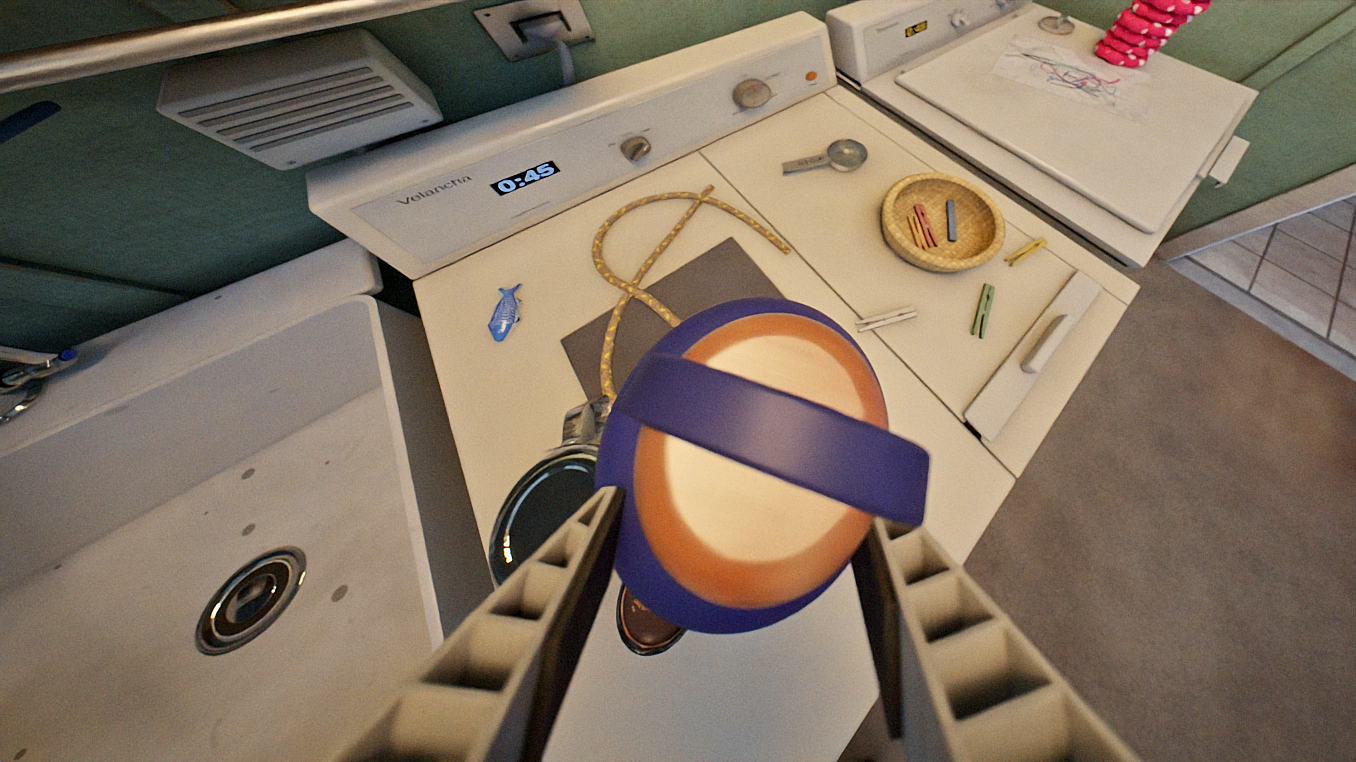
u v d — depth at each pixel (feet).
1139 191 2.221
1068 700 0.174
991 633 0.201
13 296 1.423
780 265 1.842
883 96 2.792
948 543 1.226
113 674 1.527
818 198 2.128
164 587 1.682
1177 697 2.538
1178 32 3.556
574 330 1.589
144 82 1.289
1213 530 3.114
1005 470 1.363
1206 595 2.864
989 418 1.443
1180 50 3.615
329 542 1.802
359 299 1.770
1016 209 2.160
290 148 1.418
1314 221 5.410
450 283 1.688
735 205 2.062
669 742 0.954
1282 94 3.271
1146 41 2.921
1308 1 2.903
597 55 2.252
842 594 1.139
